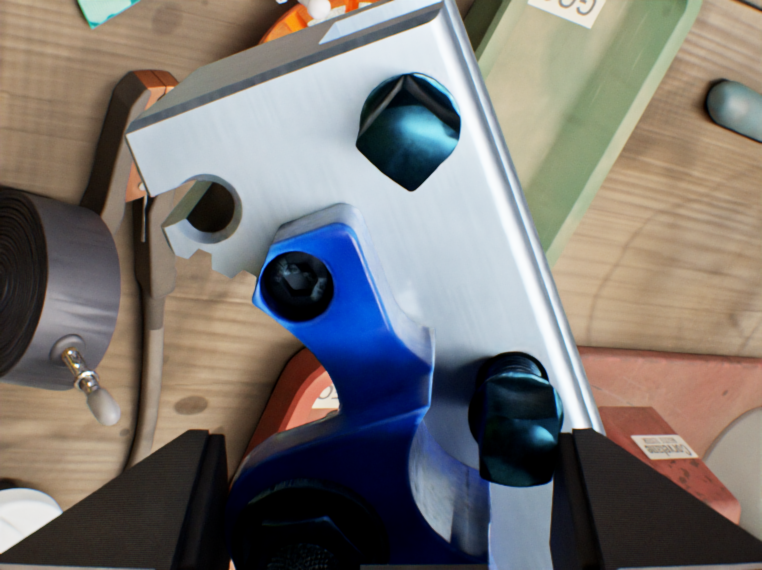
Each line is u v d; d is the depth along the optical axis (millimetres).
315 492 152
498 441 160
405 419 155
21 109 485
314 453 157
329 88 171
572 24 612
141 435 605
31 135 494
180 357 602
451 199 174
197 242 178
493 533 188
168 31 501
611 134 624
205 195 192
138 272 555
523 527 187
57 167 508
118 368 585
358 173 174
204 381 619
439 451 182
